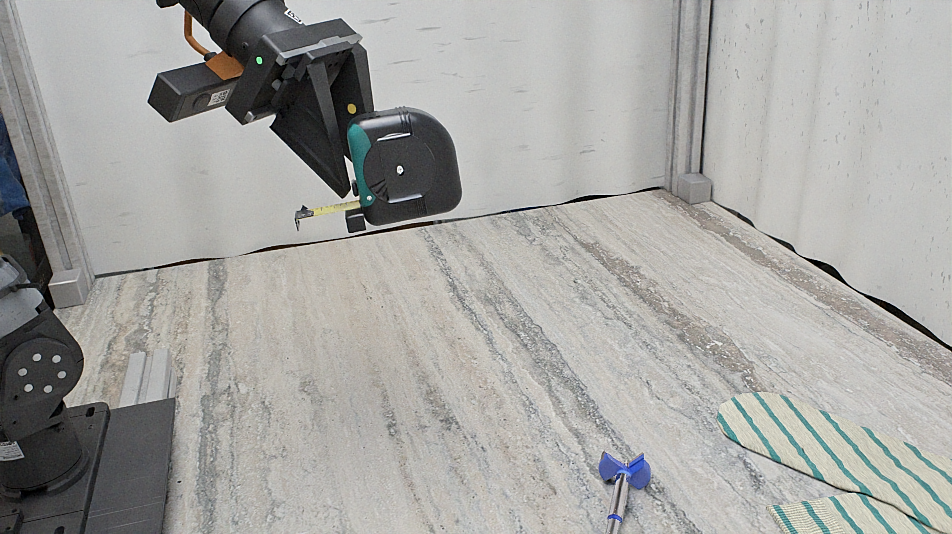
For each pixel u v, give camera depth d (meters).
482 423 0.734
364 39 1.053
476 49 1.096
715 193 1.198
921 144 0.807
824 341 0.827
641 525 0.605
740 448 0.680
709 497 0.628
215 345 0.892
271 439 0.729
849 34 0.877
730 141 1.138
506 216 1.196
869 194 0.878
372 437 0.723
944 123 0.773
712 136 1.180
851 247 0.926
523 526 0.611
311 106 0.575
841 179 0.940
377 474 0.676
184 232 1.098
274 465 0.694
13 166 1.633
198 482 0.679
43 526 0.557
